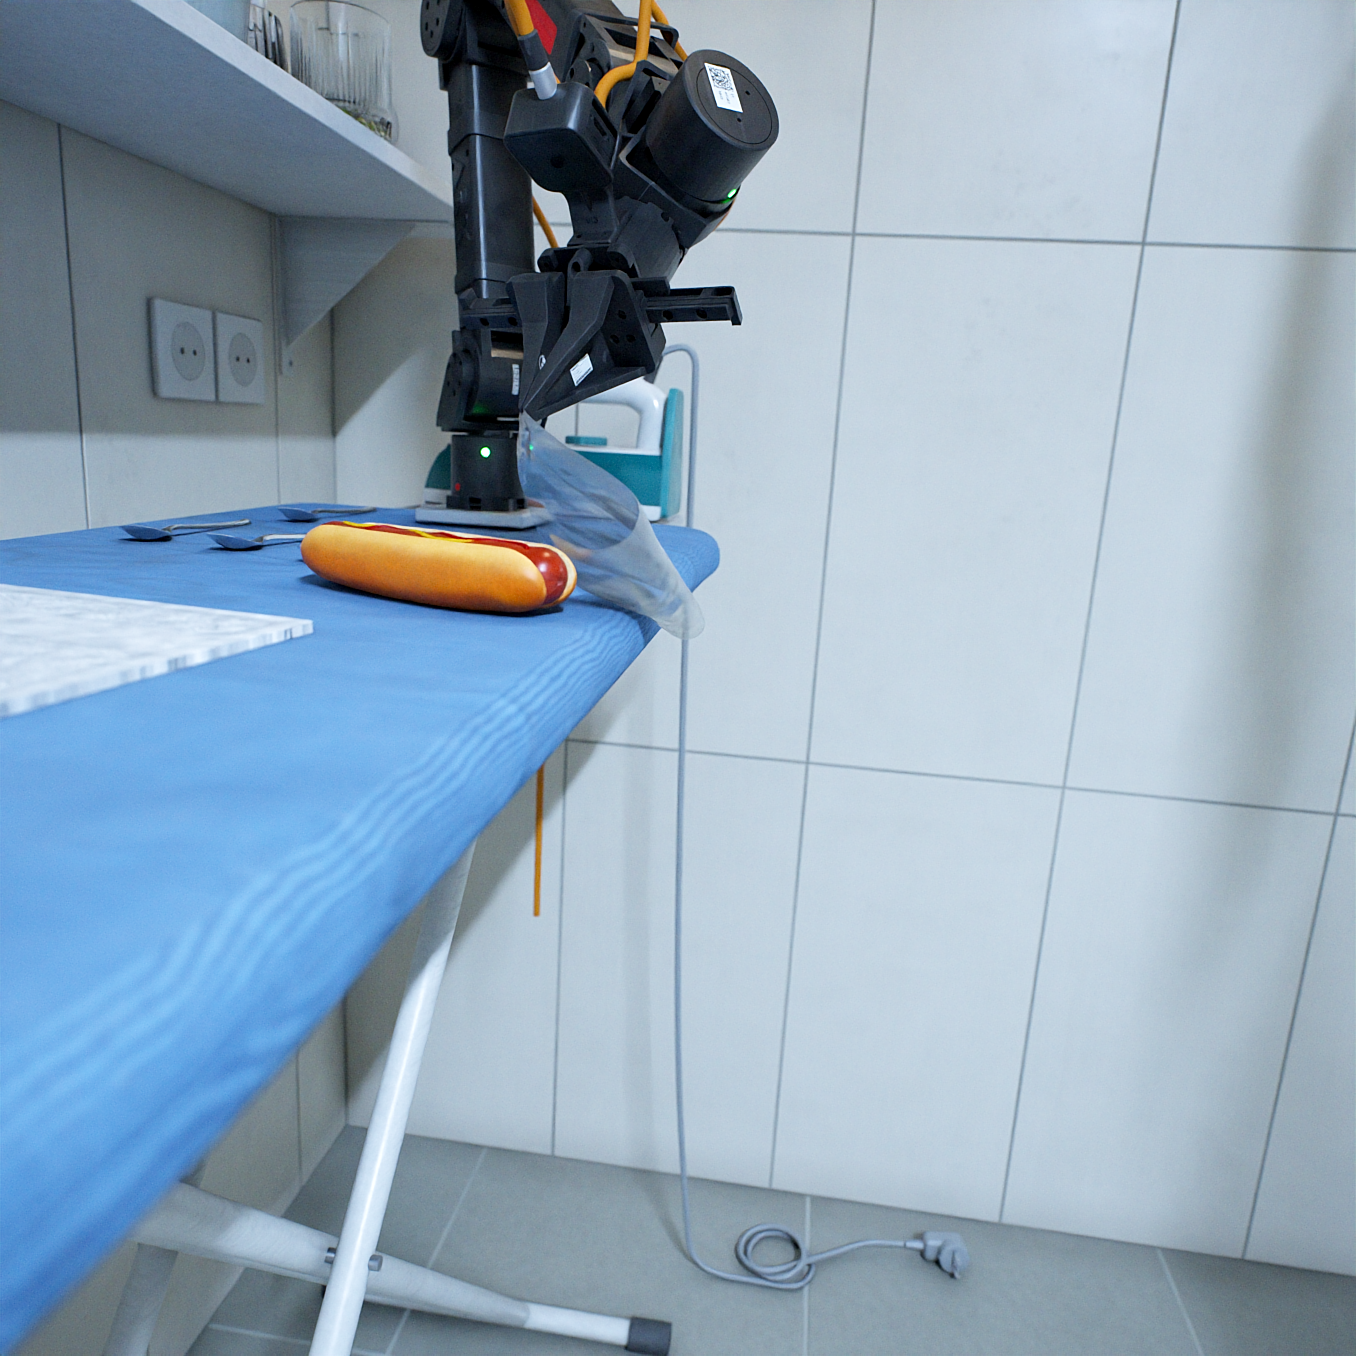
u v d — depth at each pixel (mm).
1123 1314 1205
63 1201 125
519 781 314
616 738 1268
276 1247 517
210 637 351
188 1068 148
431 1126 1429
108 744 248
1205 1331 1188
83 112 730
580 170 519
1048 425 1120
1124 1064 1264
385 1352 1102
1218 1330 1190
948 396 1128
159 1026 145
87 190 801
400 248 1179
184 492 956
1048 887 1231
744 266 1130
